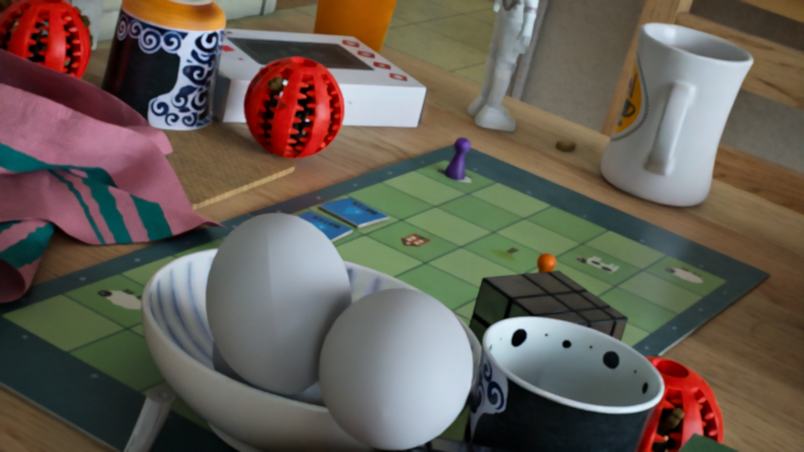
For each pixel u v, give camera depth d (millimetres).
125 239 925
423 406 627
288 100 1067
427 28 4592
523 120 1337
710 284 1079
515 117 1339
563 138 1316
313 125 1074
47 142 956
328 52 1266
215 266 680
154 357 718
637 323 987
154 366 793
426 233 1043
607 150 1239
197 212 993
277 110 1068
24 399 738
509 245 1058
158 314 761
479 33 4680
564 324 746
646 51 1194
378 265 976
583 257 1069
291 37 1281
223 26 1110
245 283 665
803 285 1127
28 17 1069
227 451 735
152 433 691
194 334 786
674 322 1002
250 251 670
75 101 1075
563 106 2865
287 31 1420
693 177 1212
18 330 795
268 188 1058
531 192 1166
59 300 835
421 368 627
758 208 1266
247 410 684
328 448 695
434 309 649
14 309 814
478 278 994
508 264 1027
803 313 1076
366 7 1332
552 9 2836
